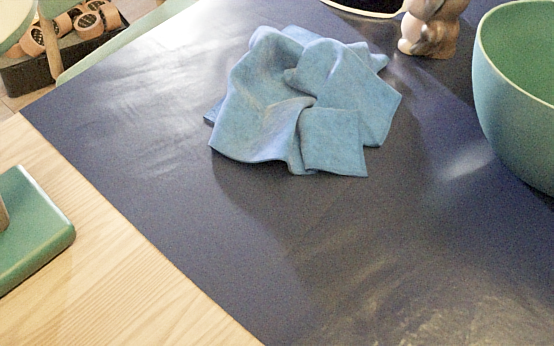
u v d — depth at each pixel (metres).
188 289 0.379
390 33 0.615
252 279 0.377
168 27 0.684
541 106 0.331
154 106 0.555
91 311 0.372
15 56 1.721
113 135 0.525
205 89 0.569
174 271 0.393
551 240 0.372
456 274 0.354
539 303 0.341
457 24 0.541
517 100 0.346
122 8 2.167
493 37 0.445
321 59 0.531
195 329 0.351
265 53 0.544
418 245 0.377
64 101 0.580
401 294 0.347
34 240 0.405
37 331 0.362
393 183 0.432
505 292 0.344
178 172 0.475
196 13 0.706
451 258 0.364
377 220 0.403
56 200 0.465
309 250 0.391
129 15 2.112
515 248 0.367
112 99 0.572
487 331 0.327
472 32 0.593
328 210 0.420
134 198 0.456
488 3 0.639
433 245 0.375
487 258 0.362
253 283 0.375
